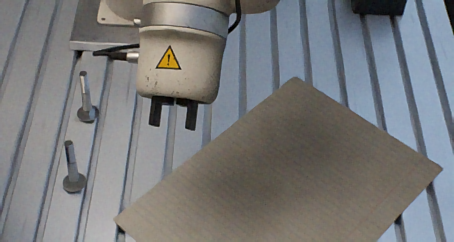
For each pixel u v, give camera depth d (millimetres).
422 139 865
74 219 764
